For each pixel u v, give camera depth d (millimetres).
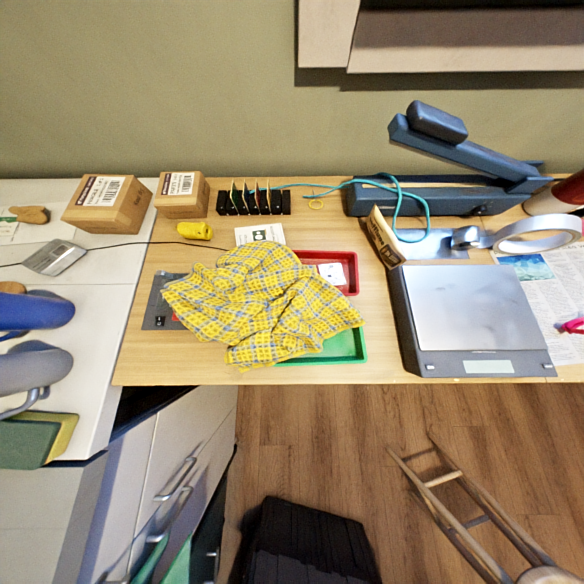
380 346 300
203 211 370
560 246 299
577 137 349
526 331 264
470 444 982
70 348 302
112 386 293
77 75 257
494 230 370
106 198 337
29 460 231
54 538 230
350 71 247
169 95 280
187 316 232
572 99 289
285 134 339
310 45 224
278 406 1043
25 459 231
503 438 989
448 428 1005
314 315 269
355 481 935
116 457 317
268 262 315
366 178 336
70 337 308
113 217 323
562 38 220
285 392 1065
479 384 1073
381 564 841
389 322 313
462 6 201
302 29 211
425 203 328
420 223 376
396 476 941
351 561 726
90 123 318
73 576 239
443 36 217
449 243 361
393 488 926
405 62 239
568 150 375
